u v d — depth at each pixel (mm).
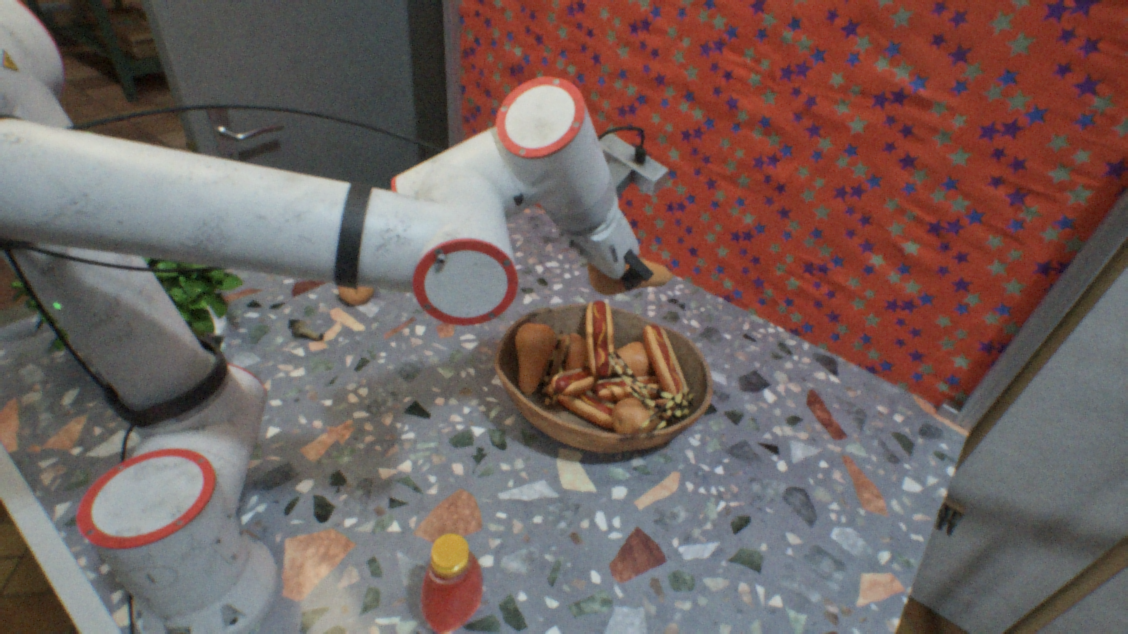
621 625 744
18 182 349
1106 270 1032
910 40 891
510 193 520
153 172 374
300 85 1463
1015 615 1554
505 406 1010
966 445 1337
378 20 1582
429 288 441
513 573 782
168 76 1230
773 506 907
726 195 1203
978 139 893
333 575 756
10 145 350
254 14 1300
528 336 954
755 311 1286
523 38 1349
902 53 905
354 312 1162
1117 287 1097
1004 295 966
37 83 469
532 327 961
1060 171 849
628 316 1061
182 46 1204
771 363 1171
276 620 707
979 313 1003
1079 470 1288
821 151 1046
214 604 648
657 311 1266
